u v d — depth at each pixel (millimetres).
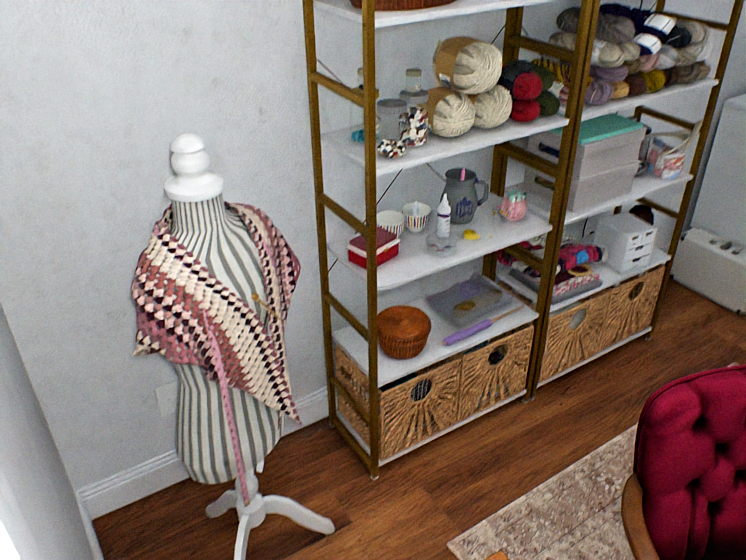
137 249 1725
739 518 1392
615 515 2032
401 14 1439
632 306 2568
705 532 1392
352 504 2086
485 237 1993
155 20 1489
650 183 2300
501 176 2234
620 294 2480
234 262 1346
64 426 1853
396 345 1989
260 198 1852
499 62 1669
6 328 1483
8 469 700
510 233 2012
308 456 2253
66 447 1889
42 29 1378
